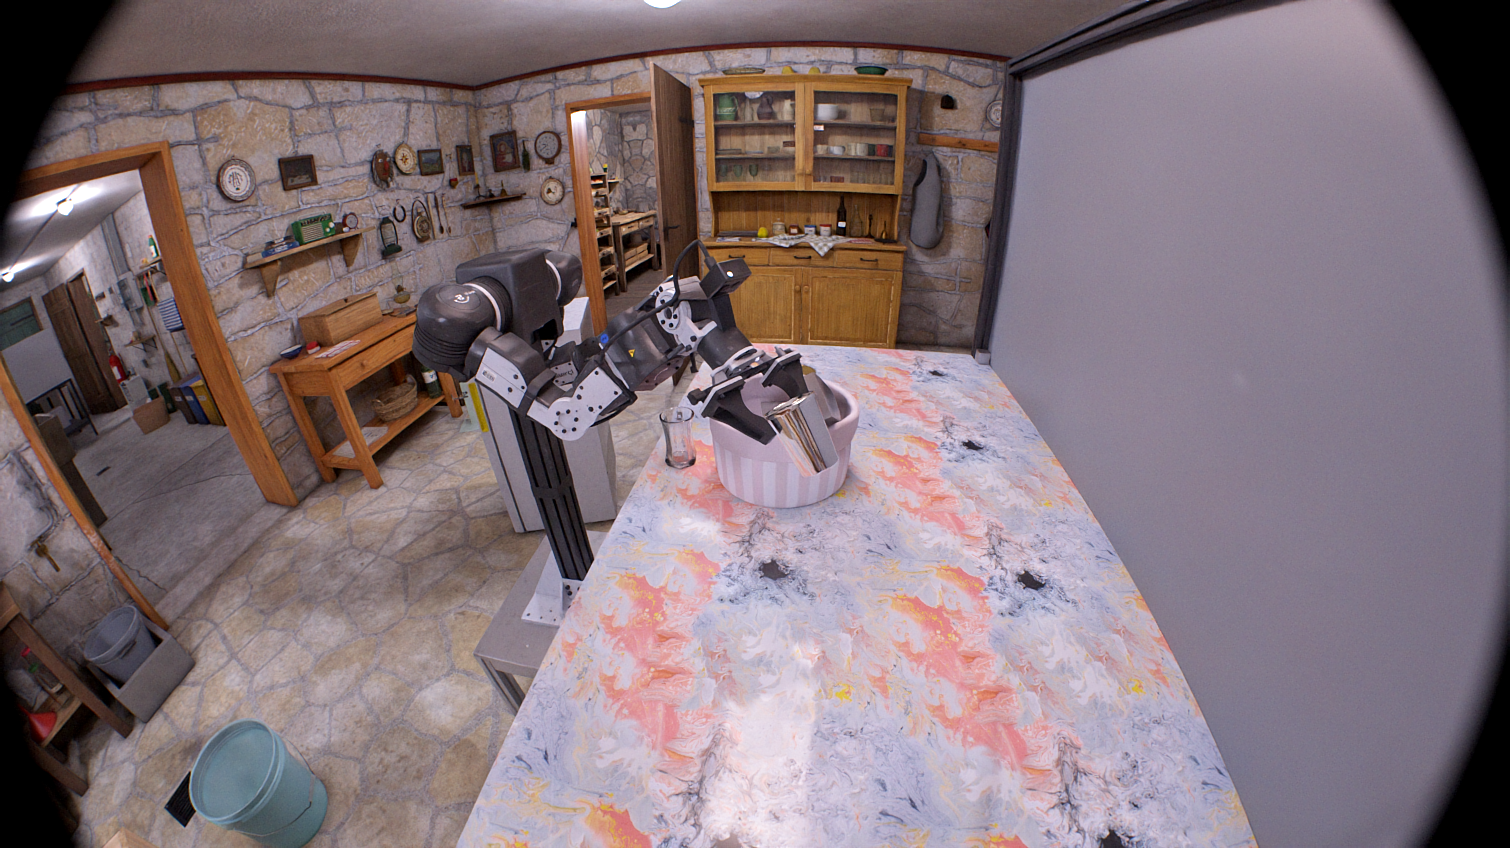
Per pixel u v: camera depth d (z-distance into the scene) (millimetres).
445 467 2449
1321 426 316
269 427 1950
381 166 2406
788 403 579
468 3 1543
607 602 661
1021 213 1102
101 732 829
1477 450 147
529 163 3434
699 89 3067
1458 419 165
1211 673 438
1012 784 418
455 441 2690
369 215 2451
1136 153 598
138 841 296
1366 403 260
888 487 880
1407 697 180
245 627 1411
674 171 2816
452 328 560
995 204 1188
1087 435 823
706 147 3032
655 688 546
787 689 544
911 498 850
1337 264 278
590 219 3836
